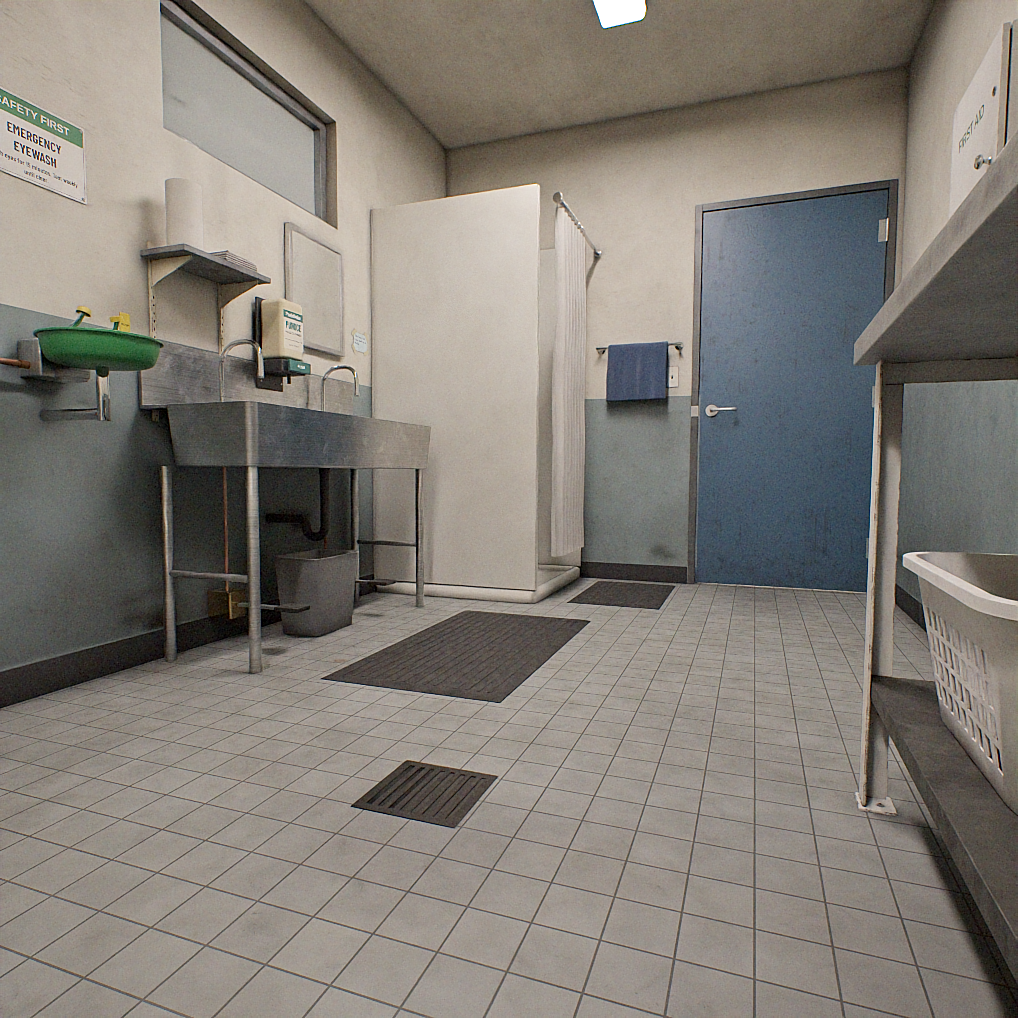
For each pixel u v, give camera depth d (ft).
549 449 13.464
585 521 13.339
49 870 3.513
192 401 7.761
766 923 3.123
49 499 6.269
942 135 8.824
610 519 13.159
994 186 1.751
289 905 3.238
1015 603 2.276
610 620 9.524
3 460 5.876
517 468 10.609
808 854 3.691
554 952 2.928
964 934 3.054
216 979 2.764
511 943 2.983
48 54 6.151
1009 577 3.636
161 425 7.428
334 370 9.756
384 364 11.336
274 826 3.958
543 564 13.639
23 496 6.045
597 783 4.524
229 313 8.337
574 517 11.500
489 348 10.654
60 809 4.145
